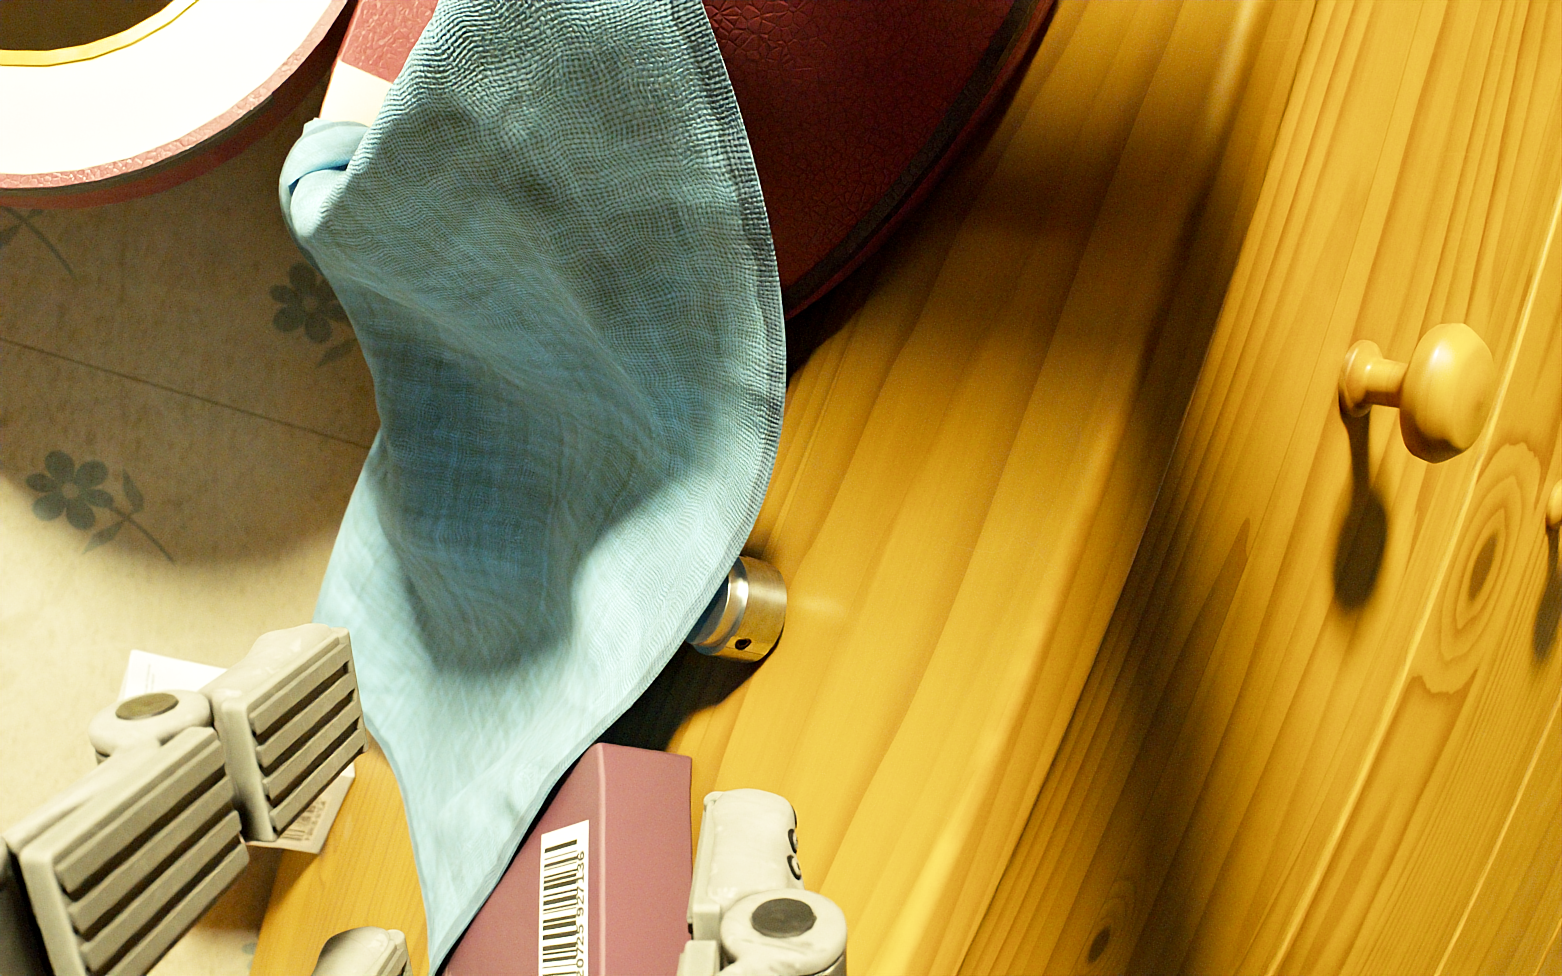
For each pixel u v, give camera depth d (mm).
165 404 503
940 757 188
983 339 209
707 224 199
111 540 504
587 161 193
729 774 240
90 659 511
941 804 185
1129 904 245
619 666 257
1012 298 205
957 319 217
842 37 195
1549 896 492
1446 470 281
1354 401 237
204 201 489
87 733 518
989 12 202
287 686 130
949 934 188
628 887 226
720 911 121
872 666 210
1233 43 173
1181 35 183
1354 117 217
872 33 196
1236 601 234
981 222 218
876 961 186
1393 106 225
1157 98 185
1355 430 246
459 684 390
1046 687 183
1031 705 182
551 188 197
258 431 530
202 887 107
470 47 176
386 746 430
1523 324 293
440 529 334
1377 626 280
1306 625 256
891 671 205
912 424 220
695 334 223
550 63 178
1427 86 231
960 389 210
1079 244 193
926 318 225
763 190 218
